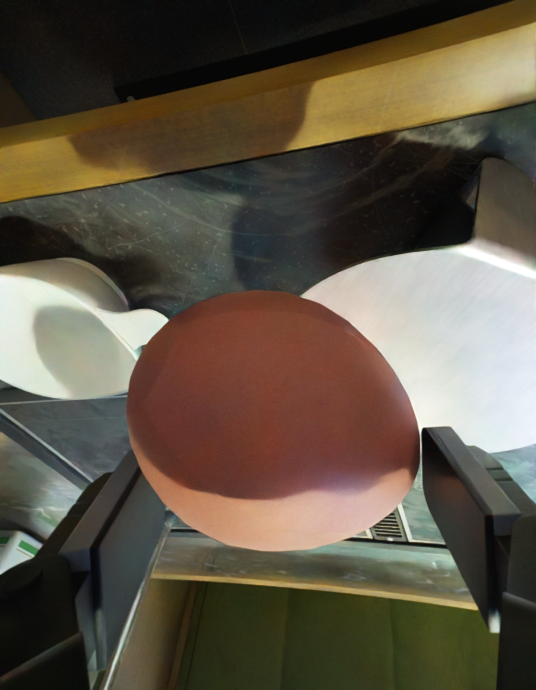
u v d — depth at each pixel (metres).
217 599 1.429
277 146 0.227
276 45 0.899
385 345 0.200
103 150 0.244
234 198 0.253
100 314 0.263
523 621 0.058
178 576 0.828
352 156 0.226
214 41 0.911
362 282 0.176
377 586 0.708
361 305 0.185
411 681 1.206
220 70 0.937
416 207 0.241
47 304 0.323
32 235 0.295
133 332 0.268
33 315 0.330
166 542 0.708
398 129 0.214
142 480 0.105
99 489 0.107
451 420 0.234
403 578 0.665
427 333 0.191
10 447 0.532
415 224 0.248
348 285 0.178
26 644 0.065
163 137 0.233
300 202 0.249
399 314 0.185
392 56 0.196
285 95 0.210
